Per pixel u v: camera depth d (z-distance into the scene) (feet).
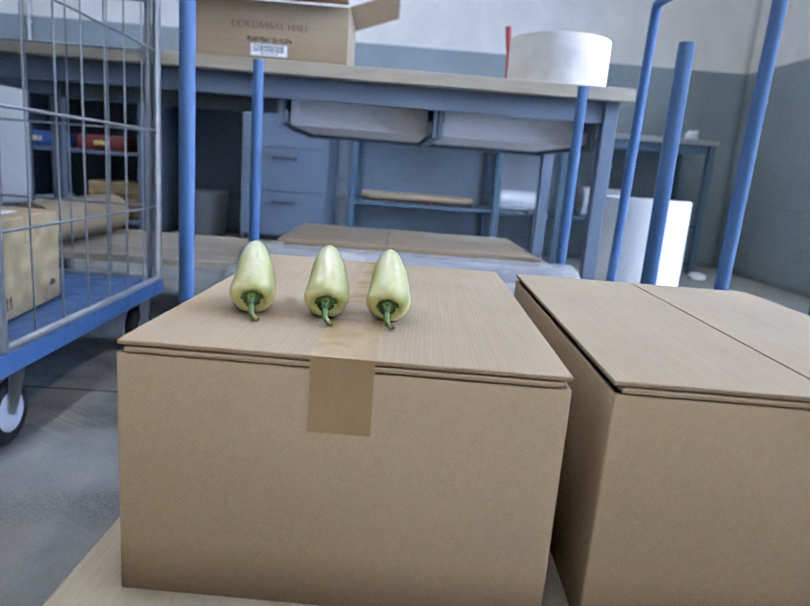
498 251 6.490
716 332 2.065
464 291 2.445
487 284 2.642
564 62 5.643
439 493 1.544
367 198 13.303
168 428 1.536
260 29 6.116
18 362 3.457
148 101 5.278
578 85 5.550
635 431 1.491
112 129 13.868
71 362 5.041
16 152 8.420
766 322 2.293
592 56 5.676
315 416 1.512
